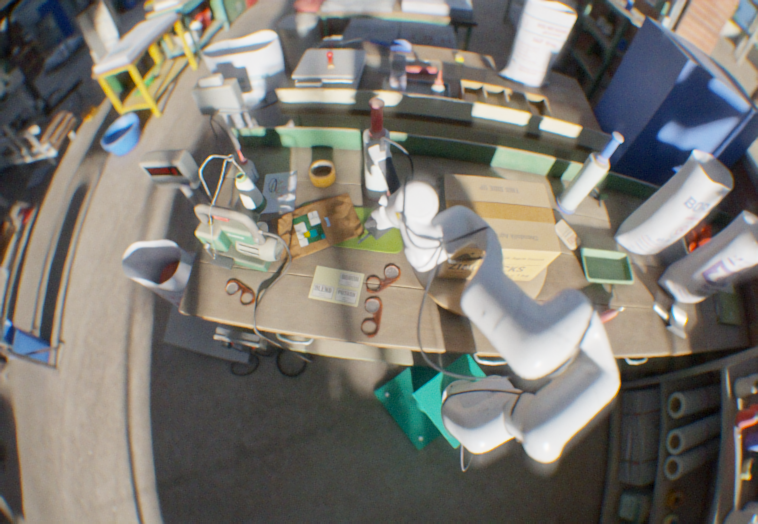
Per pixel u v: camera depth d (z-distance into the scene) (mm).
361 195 1084
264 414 1539
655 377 1145
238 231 807
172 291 1192
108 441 1354
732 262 615
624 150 1205
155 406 1501
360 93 1198
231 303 916
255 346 1232
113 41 2205
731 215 1017
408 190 522
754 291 842
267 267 947
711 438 846
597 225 1058
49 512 947
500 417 507
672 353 842
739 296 926
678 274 875
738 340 832
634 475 1123
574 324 353
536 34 1126
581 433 1478
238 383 1602
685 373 944
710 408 977
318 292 936
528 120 1194
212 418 1507
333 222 1033
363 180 1112
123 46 1960
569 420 337
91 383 1504
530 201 791
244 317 900
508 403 517
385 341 881
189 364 1629
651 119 982
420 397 907
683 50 692
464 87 1302
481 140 1400
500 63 1499
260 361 1661
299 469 1421
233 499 1315
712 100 742
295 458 1446
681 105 850
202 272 957
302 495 1358
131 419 1445
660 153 1128
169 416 1485
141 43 1952
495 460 1445
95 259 1900
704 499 751
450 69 1438
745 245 546
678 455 843
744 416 557
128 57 1866
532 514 1289
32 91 2512
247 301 921
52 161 2314
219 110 1400
